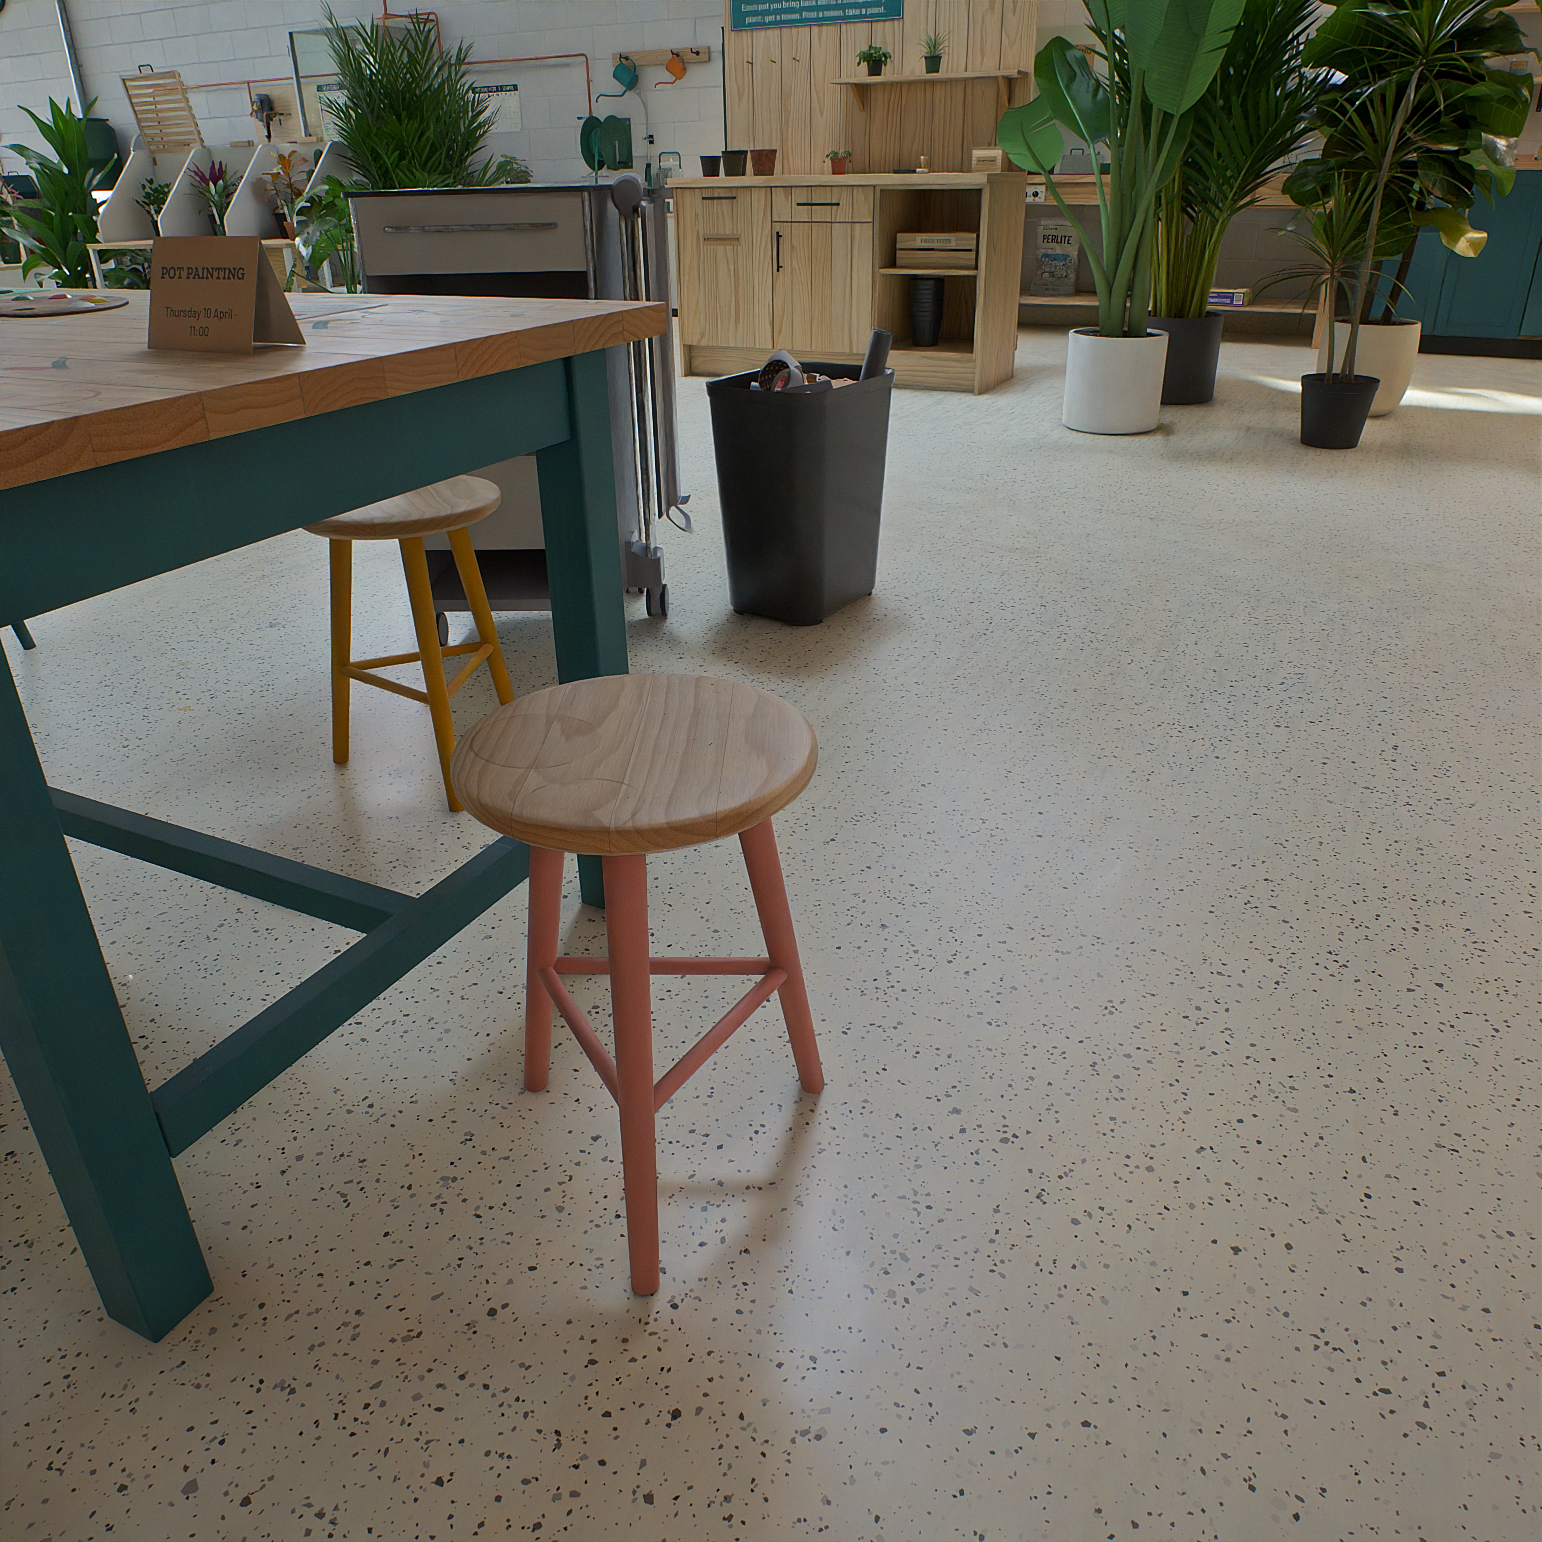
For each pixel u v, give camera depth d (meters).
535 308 1.284
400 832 1.803
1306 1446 0.910
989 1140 1.211
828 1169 1.180
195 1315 1.035
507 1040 1.364
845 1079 1.297
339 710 1.969
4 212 7.947
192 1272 1.028
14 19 10.273
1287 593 2.733
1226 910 1.576
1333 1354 0.982
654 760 0.977
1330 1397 0.947
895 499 3.564
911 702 2.208
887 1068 1.311
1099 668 2.342
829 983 1.451
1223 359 6.059
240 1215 1.136
